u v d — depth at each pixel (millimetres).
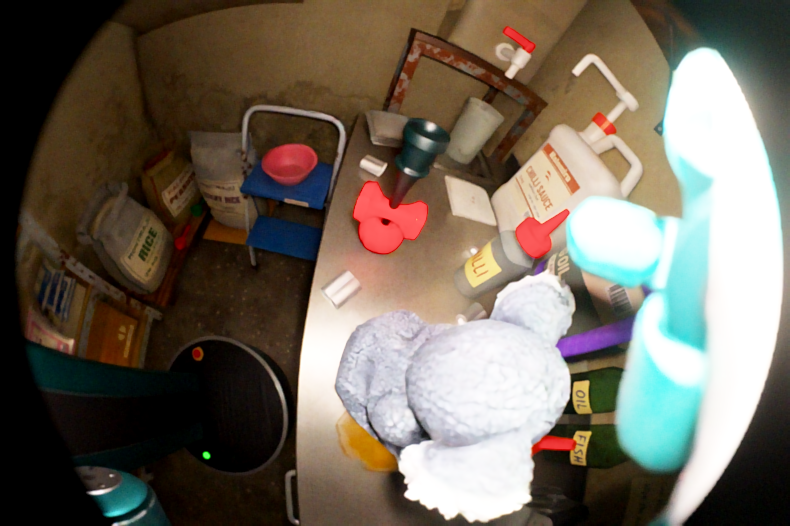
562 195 261
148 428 187
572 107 335
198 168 661
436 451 74
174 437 264
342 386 169
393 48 535
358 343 185
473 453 64
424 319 275
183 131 666
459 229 372
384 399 139
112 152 334
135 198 599
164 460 356
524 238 203
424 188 393
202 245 917
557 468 215
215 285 868
